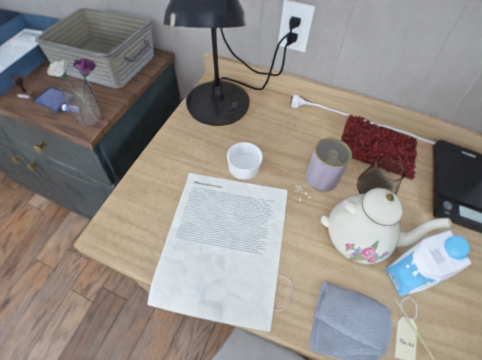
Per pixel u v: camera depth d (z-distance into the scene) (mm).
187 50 838
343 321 446
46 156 857
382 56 634
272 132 720
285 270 525
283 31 678
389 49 615
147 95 808
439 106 665
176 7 395
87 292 1194
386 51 621
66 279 1220
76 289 1198
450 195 591
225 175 642
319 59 703
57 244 1311
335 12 602
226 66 808
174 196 608
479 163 646
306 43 679
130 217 577
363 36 617
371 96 723
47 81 763
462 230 576
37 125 676
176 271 517
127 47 697
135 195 607
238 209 594
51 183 1074
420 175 657
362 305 451
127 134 781
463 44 540
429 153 698
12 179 1340
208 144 692
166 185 623
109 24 805
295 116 756
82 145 657
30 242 1310
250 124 734
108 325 1123
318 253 545
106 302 1175
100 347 1074
